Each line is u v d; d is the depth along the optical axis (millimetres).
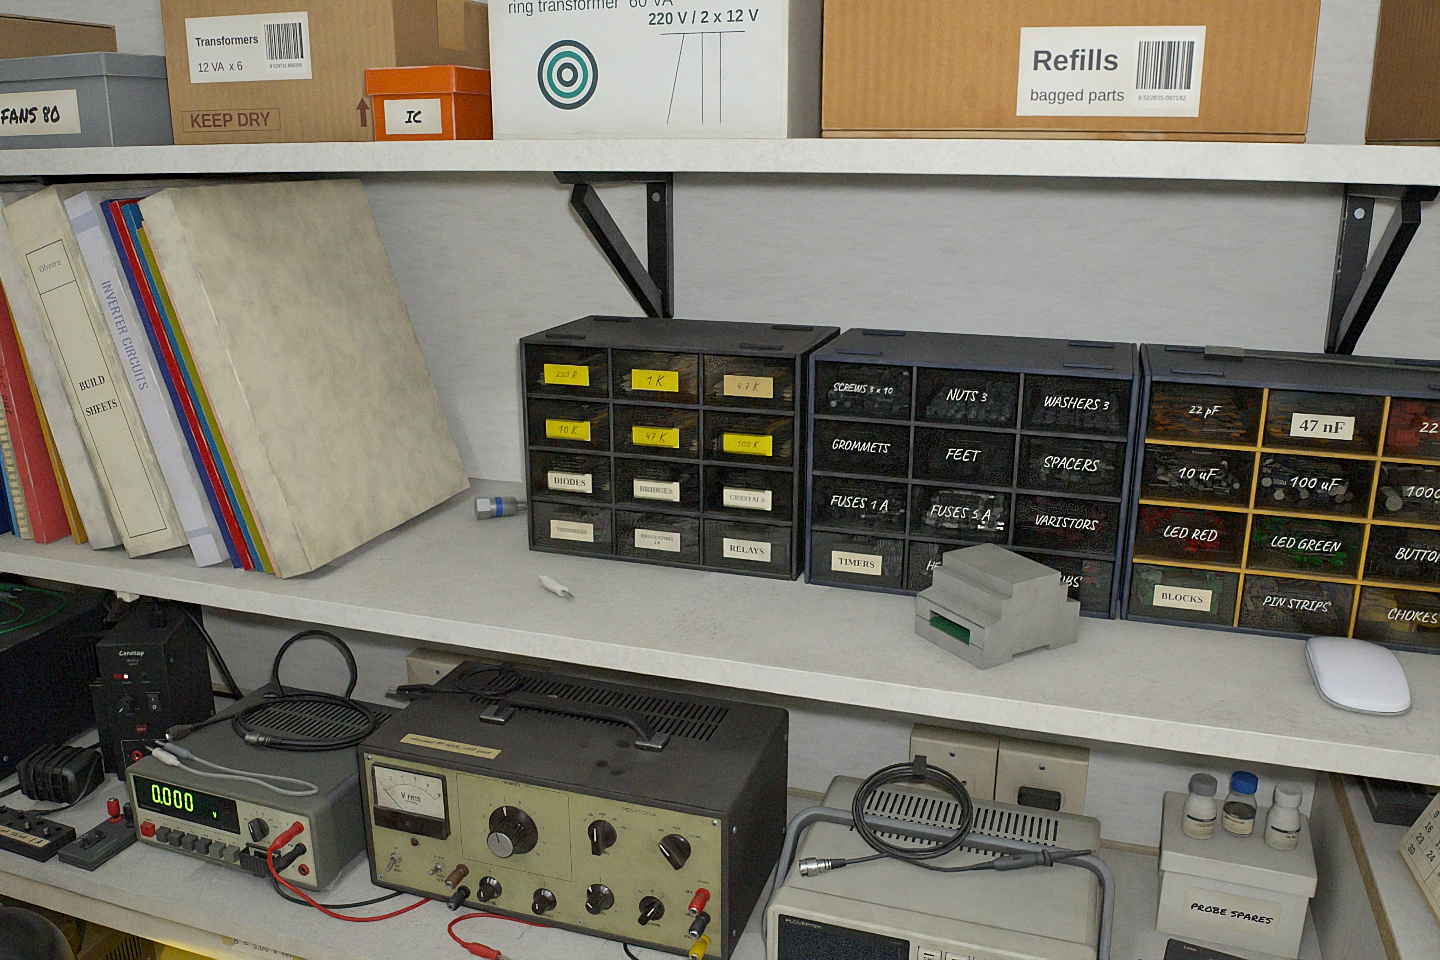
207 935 1040
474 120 808
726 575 954
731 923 925
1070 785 1080
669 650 811
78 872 1048
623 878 939
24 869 1065
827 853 922
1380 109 796
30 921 1002
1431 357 916
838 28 680
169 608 1249
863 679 767
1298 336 945
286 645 1164
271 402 931
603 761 965
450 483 1131
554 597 907
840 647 816
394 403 1079
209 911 998
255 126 902
